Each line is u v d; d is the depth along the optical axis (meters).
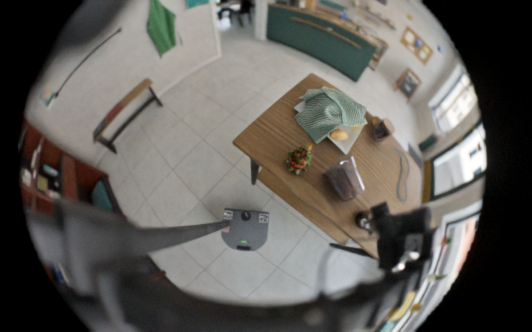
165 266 0.932
